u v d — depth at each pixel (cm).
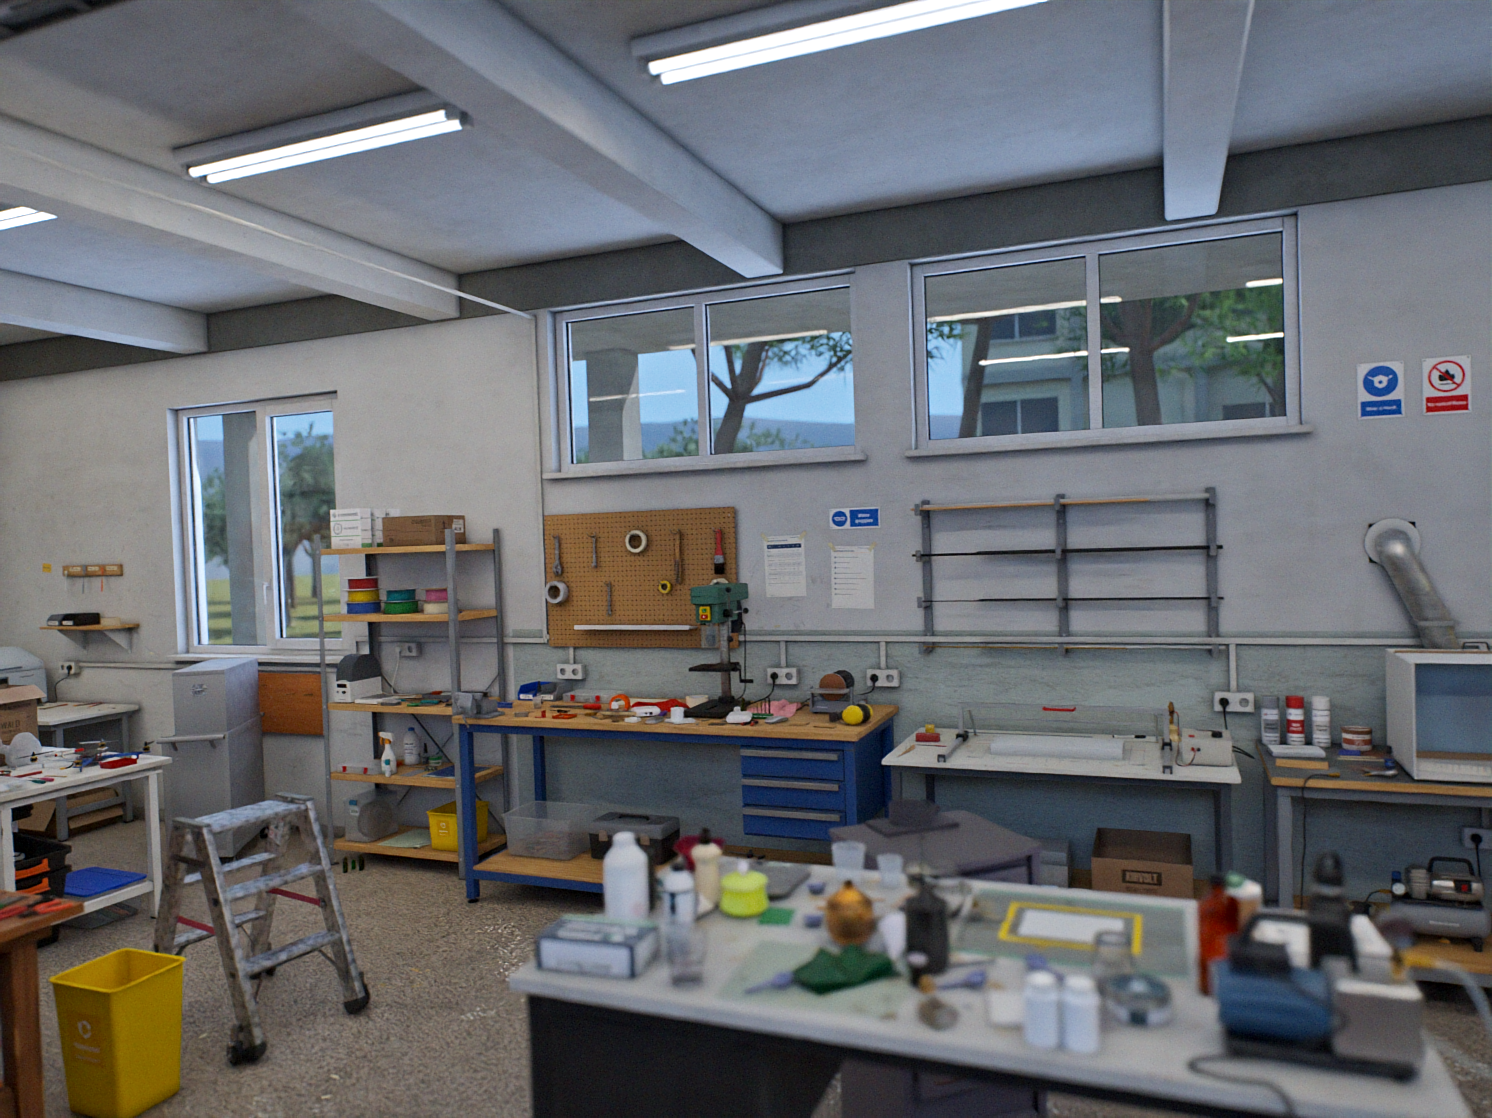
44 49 297.8
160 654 657.0
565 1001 199.4
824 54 317.0
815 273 484.7
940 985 188.6
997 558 458.0
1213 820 428.8
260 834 606.4
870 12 281.6
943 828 292.1
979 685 463.0
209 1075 334.7
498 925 458.1
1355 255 402.2
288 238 390.2
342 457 595.5
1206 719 428.4
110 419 666.2
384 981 402.8
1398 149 394.6
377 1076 330.4
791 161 406.6
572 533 537.1
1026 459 451.7
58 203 360.8
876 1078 275.0
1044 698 452.6
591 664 538.2
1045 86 345.5
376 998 387.8
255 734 597.9
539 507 544.8
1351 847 410.2
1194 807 431.4
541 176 413.9
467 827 487.0
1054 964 197.2
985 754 410.2
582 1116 198.9
